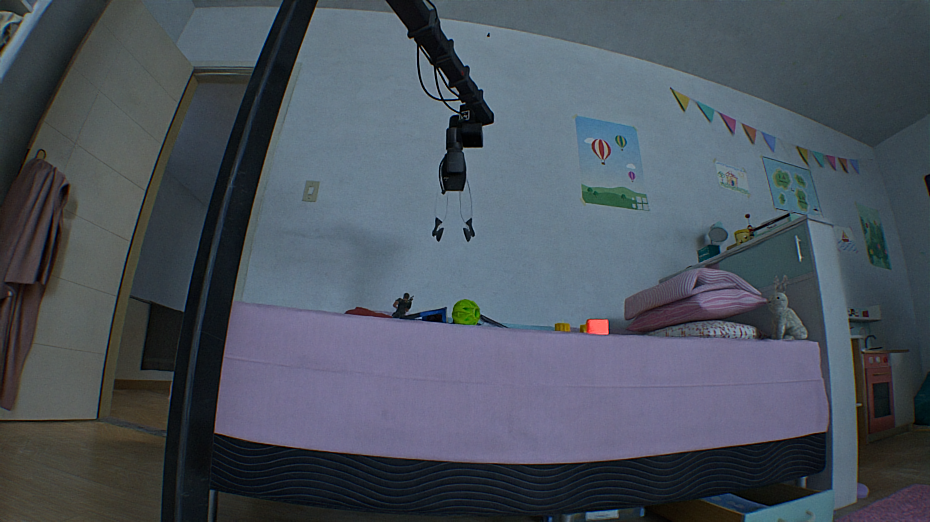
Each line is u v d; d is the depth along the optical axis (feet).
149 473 3.305
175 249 16.190
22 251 3.346
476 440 2.623
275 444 2.435
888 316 7.605
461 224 6.572
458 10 7.651
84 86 4.313
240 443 2.411
